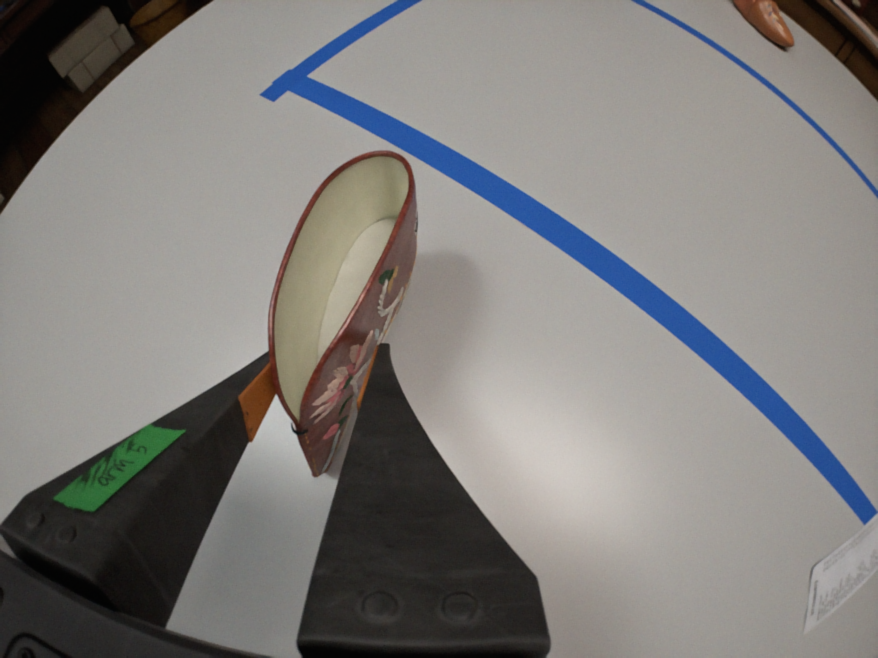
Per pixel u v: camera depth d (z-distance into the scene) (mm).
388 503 69
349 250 186
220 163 255
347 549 58
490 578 52
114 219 247
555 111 261
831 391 195
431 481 75
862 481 171
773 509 176
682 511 182
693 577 169
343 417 169
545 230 231
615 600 170
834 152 263
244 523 187
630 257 226
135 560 55
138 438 82
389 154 155
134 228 243
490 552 57
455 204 238
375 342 162
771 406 195
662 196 239
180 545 71
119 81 304
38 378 211
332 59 284
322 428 157
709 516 180
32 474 190
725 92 276
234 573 179
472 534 61
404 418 99
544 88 268
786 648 140
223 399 106
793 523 171
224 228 238
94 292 229
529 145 251
